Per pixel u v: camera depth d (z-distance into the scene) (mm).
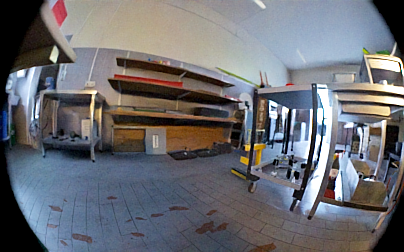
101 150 1493
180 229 514
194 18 2275
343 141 3519
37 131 610
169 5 1876
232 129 2973
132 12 1482
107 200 578
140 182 951
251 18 2671
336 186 510
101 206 496
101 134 1537
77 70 1145
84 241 190
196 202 796
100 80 1443
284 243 364
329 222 372
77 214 318
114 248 258
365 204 172
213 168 1524
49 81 558
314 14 1582
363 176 368
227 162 1796
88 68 1271
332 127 468
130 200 669
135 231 419
